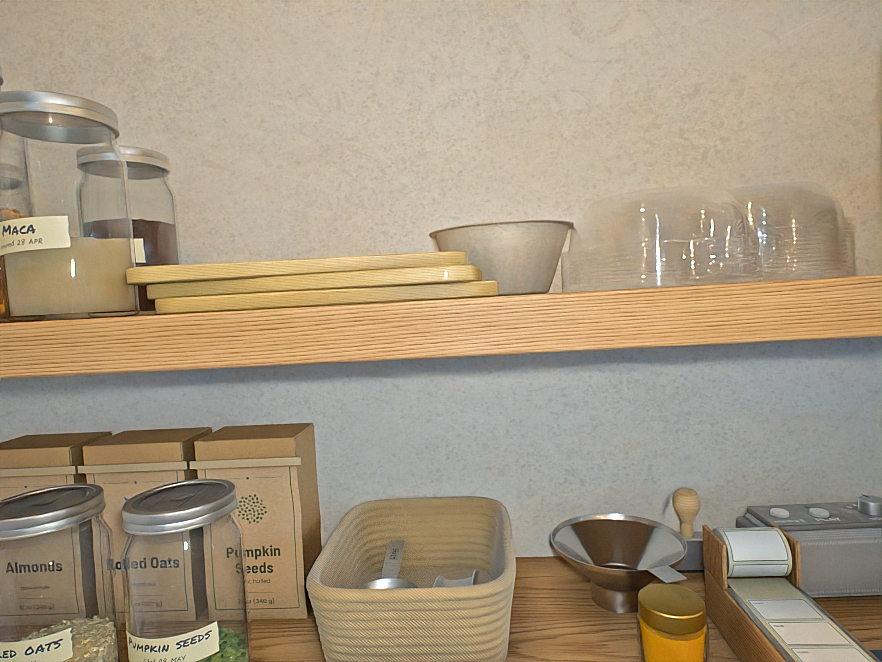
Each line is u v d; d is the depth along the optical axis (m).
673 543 0.588
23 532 0.436
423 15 0.660
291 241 0.687
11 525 0.434
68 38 0.688
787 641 0.426
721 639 0.511
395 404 0.691
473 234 0.518
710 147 0.649
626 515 0.644
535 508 0.689
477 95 0.662
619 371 0.672
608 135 0.655
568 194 0.662
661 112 0.650
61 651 0.446
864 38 0.632
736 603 0.484
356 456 0.699
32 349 0.400
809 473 0.666
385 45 0.664
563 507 0.687
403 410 0.691
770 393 0.663
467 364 0.683
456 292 0.401
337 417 0.697
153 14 0.679
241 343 0.390
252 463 0.570
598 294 0.373
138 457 0.579
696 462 0.673
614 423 0.676
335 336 0.386
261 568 0.582
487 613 0.462
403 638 0.468
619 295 0.372
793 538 0.508
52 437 0.635
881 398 0.655
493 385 0.682
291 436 0.573
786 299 0.365
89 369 0.398
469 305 0.379
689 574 0.628
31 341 0.399
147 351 0.395
